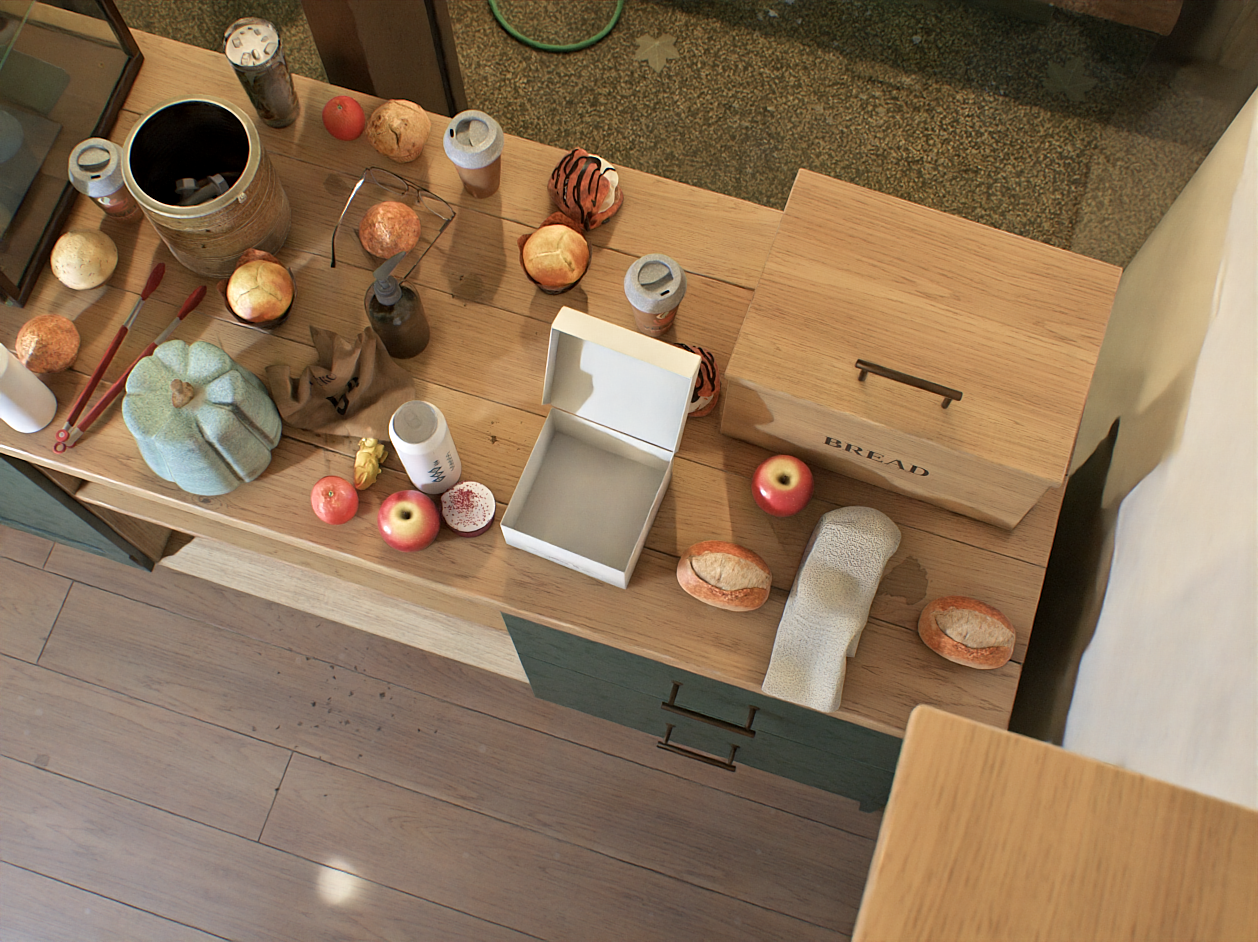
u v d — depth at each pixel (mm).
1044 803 768
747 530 1734
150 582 2675
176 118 1746
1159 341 1787
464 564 1725
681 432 1632
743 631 1697
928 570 1716
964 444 1541
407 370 1801
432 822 2538
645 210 1865
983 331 1580
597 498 1747
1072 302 1589
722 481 1753
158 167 1786
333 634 2641
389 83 2024
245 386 1647
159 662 2630
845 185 1636
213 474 1686
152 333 1821
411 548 1687
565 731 2583
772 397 1600
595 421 1691
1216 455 1408
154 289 1835
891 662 1684
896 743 1839
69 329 1775
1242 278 1504
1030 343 1575
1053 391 1558
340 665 2624
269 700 2606
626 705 2258
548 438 1746
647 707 2210
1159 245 1955
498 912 2491
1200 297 1653
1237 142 1699
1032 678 1928
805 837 2523
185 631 2646
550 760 2568
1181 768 1236
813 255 1610
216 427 1621
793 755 2196
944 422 1549
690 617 1702
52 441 1779
